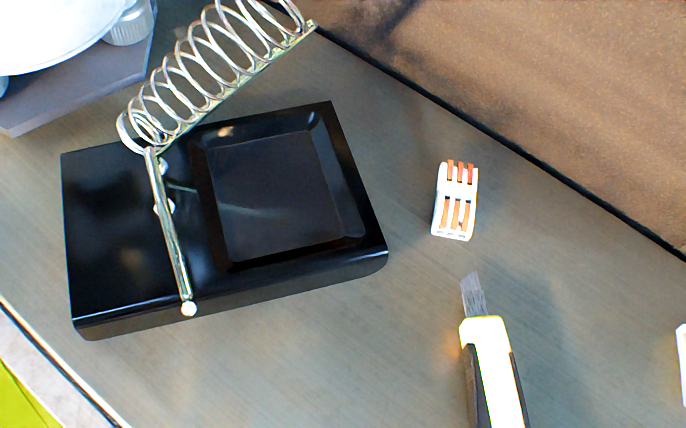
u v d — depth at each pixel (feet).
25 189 0.918
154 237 0.822
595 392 0.817
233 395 0.778
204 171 0.901
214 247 0.827
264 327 0.833
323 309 0.855
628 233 0.968
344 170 0.909
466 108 1.080
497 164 1.021
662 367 0.844
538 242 0.944
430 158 1.016
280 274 0.811
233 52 1.114
